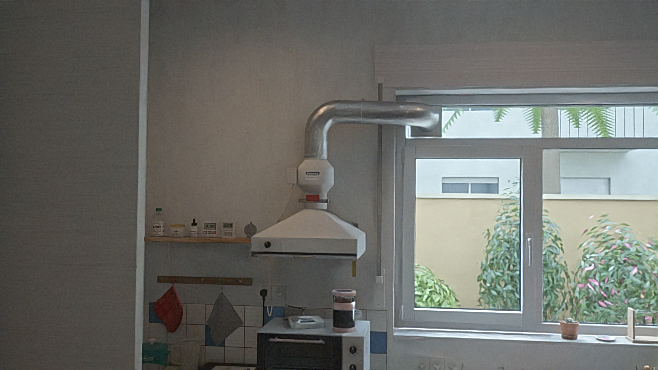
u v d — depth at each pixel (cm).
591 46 280.6
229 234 293.9
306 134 277.7
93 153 128.5
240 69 304.2
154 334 305.2
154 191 308.5
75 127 129.1
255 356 297.9
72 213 128.6
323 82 298.3
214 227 296.4
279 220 299.3
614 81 278.8
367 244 293.2
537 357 281.1
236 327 299.2
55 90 129.7
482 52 287.2
